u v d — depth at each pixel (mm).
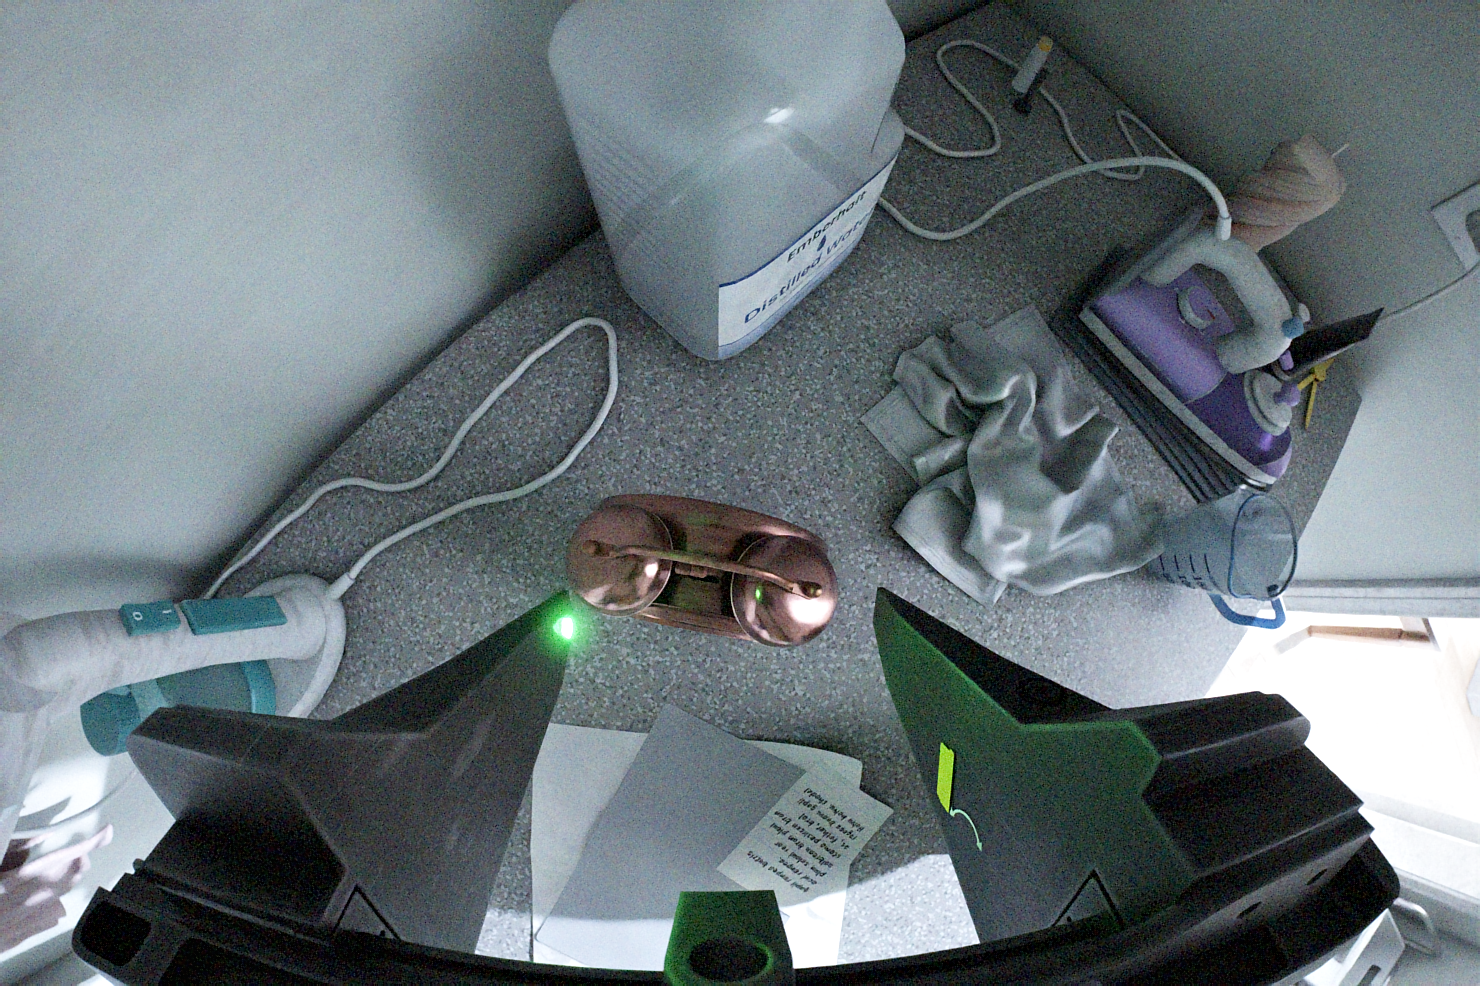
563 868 312
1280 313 263
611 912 308
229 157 162
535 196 330
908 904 317
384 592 337
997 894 69
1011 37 445
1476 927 445
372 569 339
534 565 346
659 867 313
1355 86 253
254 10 126
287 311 249
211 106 141
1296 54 278
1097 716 61
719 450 362
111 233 140
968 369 364
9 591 181
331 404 334
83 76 94
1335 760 1209
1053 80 437
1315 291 402
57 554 203
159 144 134
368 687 326
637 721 333
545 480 349
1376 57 224
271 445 312
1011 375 330
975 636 350
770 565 213
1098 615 355
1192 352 324
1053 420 362
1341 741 1220
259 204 190
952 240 397
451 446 349
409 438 355
